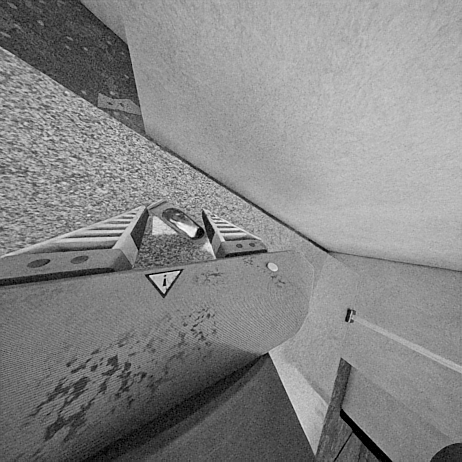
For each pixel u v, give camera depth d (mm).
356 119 378
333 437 2846
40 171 92
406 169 470
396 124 360
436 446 2147
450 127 332
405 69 272
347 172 563
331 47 275
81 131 101
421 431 2284
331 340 398
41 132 91
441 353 1071
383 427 2536
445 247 894
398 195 594
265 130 499
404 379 1123
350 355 1408
